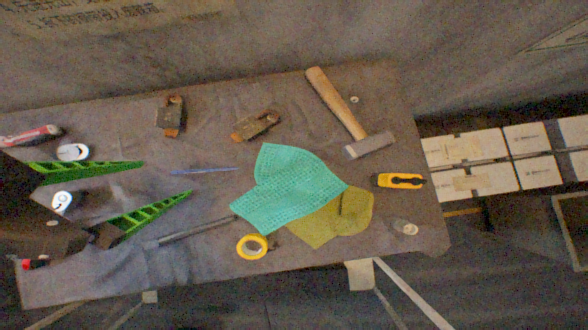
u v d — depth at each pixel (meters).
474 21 0.331
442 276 1.143
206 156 0.357
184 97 0.363
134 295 1.138
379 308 1.133
